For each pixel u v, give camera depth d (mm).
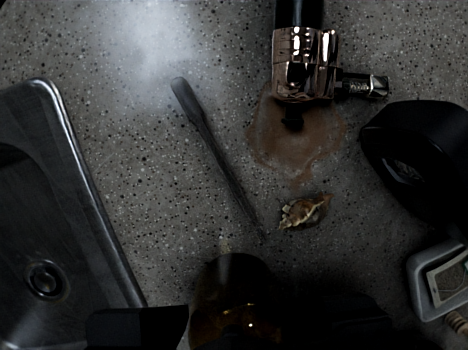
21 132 197
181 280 248
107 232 225
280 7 171
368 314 124
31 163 364
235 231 242
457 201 155
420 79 225
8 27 176
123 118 207
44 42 185
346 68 216
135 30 192
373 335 117
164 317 152
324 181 239
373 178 243
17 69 187
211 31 198
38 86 189
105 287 240
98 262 233
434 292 264
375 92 208
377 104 226
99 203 220
